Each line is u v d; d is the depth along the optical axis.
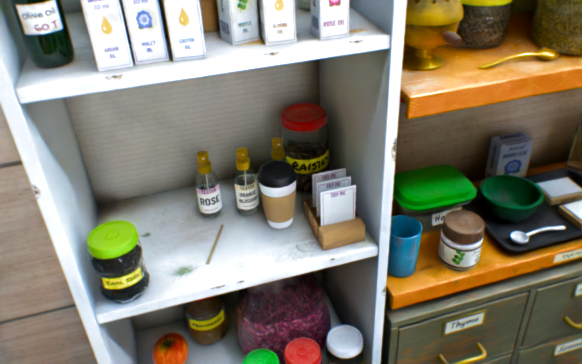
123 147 0.956
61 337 1.072
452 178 1.071
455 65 0.820
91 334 0.779
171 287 0.810
